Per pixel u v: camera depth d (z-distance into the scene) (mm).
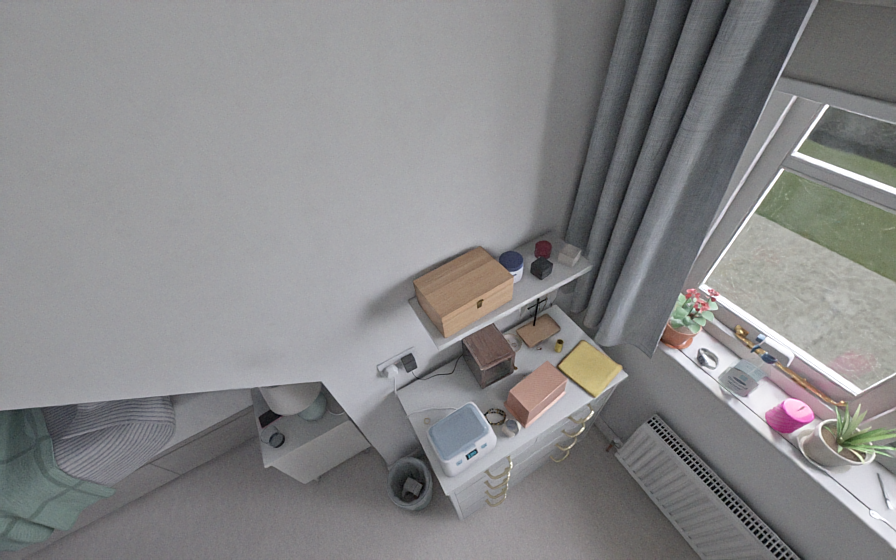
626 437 1835
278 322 904
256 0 503
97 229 587
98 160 532
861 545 983
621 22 759
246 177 647
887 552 929
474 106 780
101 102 494
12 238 541
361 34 591
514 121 858
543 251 1117
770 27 618
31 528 1669
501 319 1478
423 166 815
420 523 1822
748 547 1245
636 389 1585
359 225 834
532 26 726
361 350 1148
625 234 1009
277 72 569
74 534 1954
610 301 1157
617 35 781
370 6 572
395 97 684
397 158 770
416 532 1798
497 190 981
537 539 1729
